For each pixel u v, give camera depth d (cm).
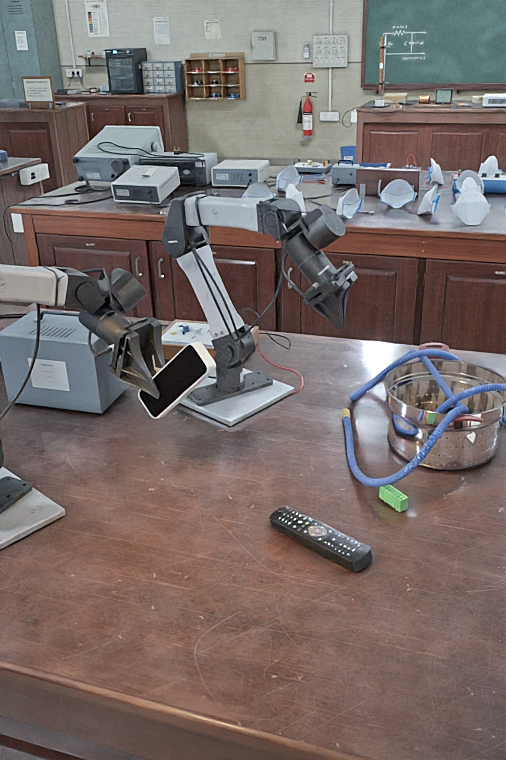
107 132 417.8
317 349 195.3
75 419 164.8
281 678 98.7
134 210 344.3
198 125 933.5
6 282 118.8
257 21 858.6
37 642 105.7
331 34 837.8
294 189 325.7
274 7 846.3
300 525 124.6
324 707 94.4
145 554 122.4
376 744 89.4
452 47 803.9
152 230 339.4
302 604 111.0
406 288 312.4
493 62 797.5
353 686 97.2
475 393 141.7
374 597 111.9
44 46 920.5
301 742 90.0
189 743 97.3
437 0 789.5
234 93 901.3
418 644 103.3
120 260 351.1
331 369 184.1
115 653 103.5
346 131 879.1
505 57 791.9
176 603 112.0
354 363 186.8
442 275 305.2
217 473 143.6
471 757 87.5
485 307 305.0
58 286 123.8
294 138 902.1
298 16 842.3
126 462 148.1
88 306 127.8
